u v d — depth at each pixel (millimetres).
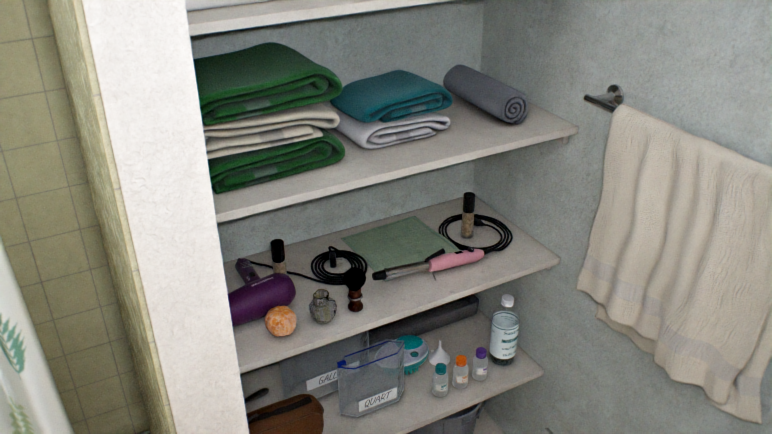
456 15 1760
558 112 1629
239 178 1301
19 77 1326
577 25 1502
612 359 1667
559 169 1676
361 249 1788
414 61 1760
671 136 1243
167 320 844
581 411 1830
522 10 1654
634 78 1394
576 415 1855
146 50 694
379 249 1787
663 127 1261
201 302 857
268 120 1284
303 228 1819
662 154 1262
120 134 718
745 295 1184
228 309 881
